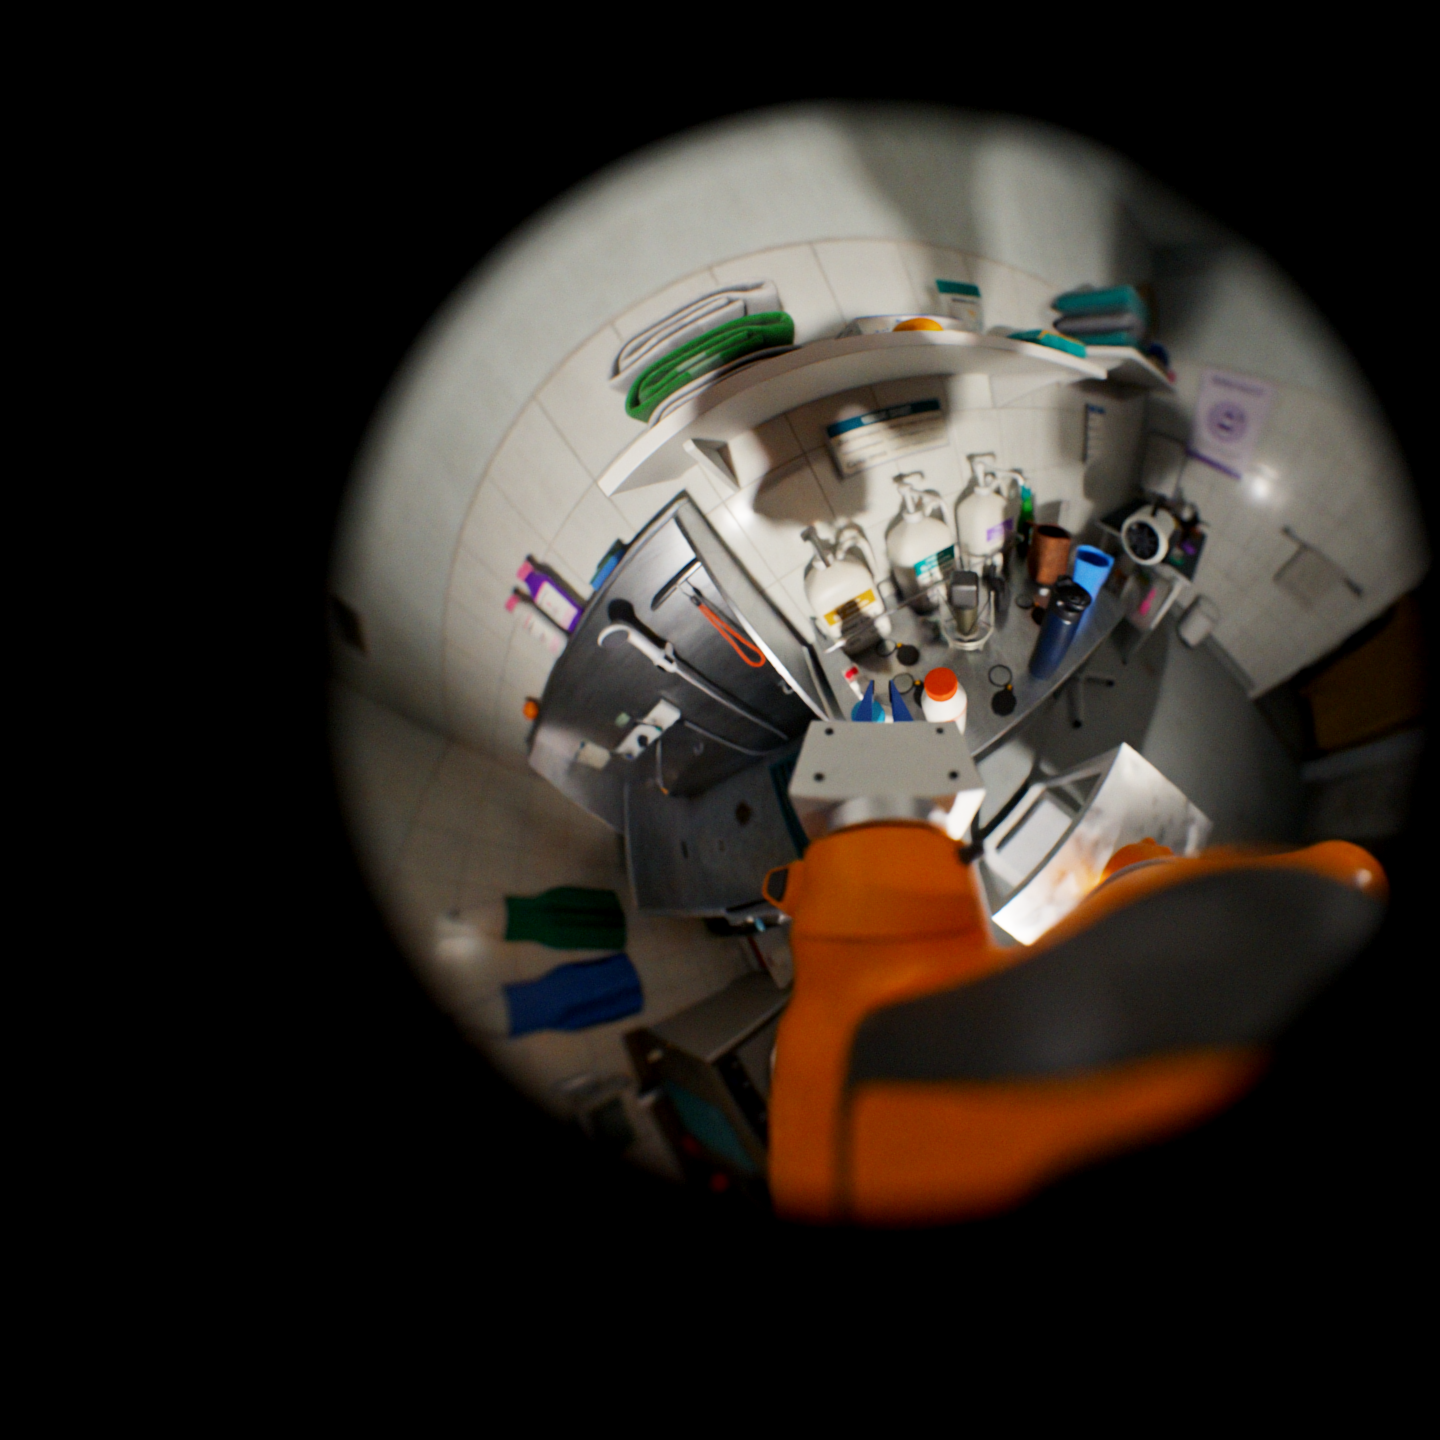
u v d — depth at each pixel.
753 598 0.487
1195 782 0.527
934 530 0.514
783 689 0.815
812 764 0.134
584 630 0.307
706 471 0.305
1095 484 0.757
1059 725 1.135
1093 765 0.432
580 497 0.160
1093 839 0.268
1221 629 0.631
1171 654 0.969
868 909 0.053
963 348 0.124
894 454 0.442
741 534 0.444
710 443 0.211
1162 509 0.311
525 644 0.187
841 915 0.052
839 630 0.590
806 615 0.687
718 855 0.806
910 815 0.099
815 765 0.133
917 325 0.098
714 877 0.735
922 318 0.091
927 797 0.114
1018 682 0.500
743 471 0.347
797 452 0.369
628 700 0.500
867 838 0.081
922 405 0.357
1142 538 0.363
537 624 0.177
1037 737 1.152
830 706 0.632
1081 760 0.983
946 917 0.050
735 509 0.397
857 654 0.678
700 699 0.662
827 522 0.524
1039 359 0.131
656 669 0.509
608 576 0.255
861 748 0.149
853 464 0.429
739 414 0.164
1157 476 0.645
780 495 0.425
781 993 0.422
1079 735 1.057
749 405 0.152
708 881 0.722
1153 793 0.248
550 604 0.188
